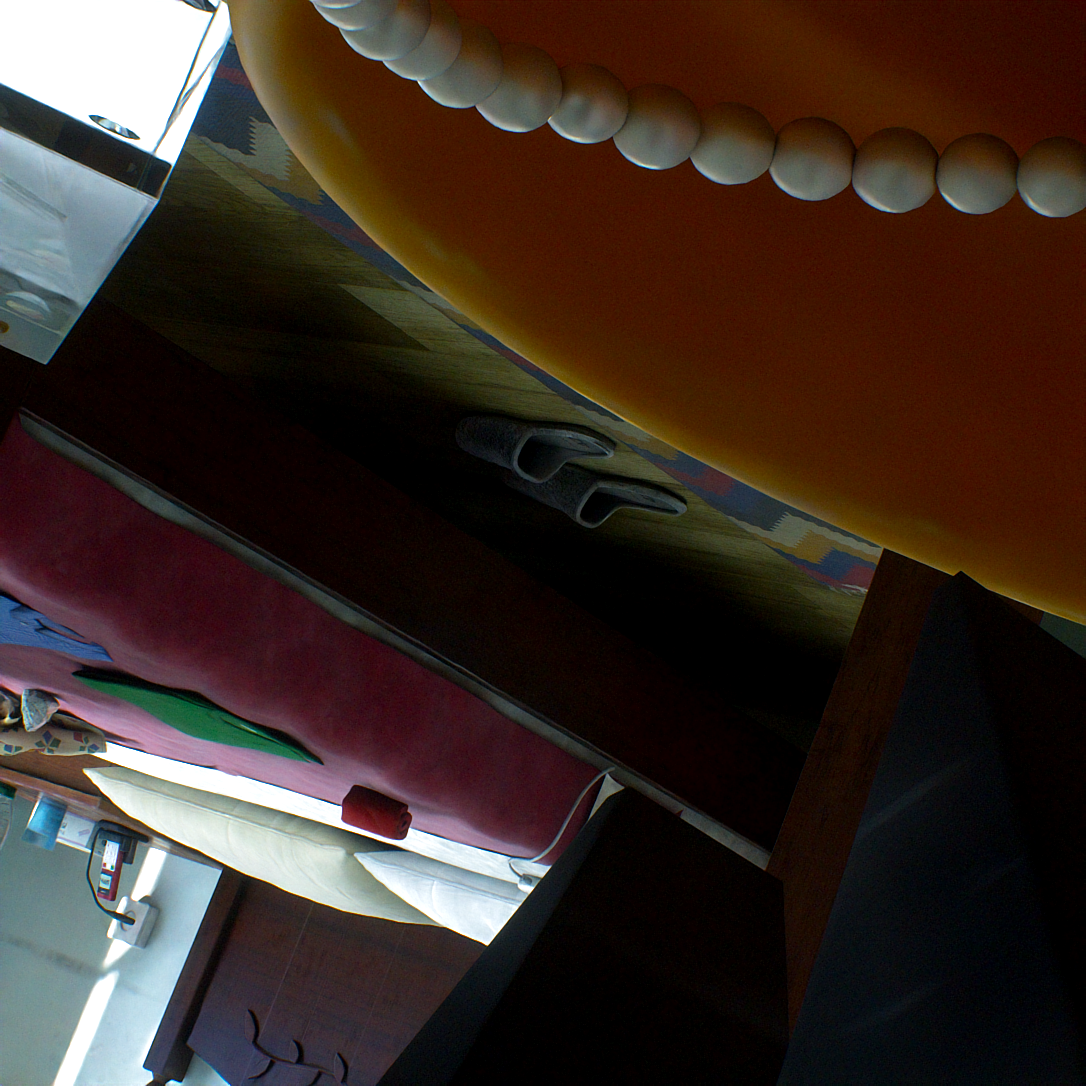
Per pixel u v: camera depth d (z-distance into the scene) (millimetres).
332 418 4302
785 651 4670
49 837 5665
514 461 3868
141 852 5724
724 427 246
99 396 3253
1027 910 88
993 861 93
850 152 196
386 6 168
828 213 248
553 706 3879
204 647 3442
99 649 3520
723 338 245
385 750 3687
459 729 3775
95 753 4886
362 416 4217
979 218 252
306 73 197
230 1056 5270
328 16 168
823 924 2796
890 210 196
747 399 246
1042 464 252
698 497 3929
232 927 5399
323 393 4172
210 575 3435
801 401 248
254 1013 5276
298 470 3487
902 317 251
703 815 4171
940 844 98
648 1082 126
